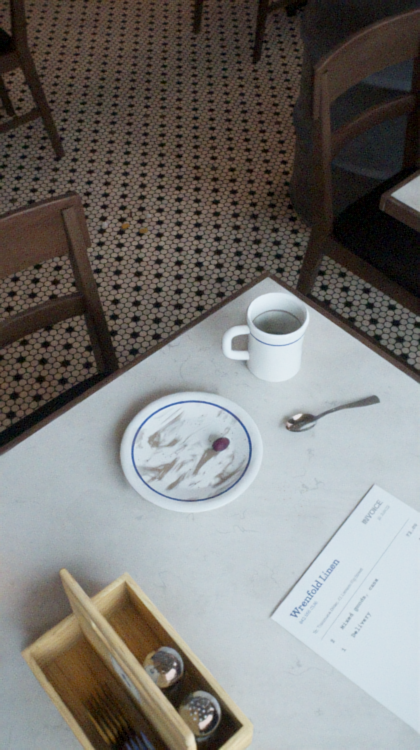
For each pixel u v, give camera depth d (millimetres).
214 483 903
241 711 687
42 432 966
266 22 3283
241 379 1020
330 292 2188
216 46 3148
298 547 859
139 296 2186
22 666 775
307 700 751
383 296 2175
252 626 800
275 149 2659
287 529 874
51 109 2844
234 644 788
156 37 3205
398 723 736
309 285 1860
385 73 1864
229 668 772
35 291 2204
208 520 882
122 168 2595
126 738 723
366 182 2118
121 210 2445
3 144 2697
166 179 2551
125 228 2383
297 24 3268
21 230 1183
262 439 956
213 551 857
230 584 831
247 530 873
